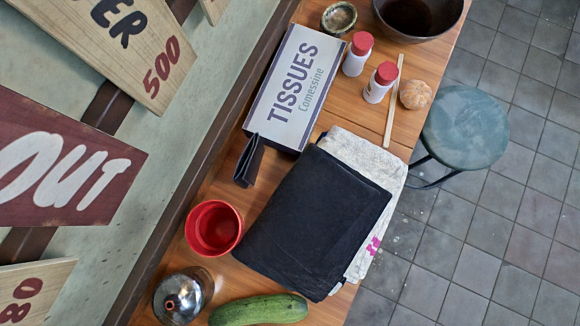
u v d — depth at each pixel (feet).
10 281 0.611
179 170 1.415
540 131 5.010
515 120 5.051
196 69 1.154
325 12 1.891
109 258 1.155
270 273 1.603
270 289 1.682
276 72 1.743
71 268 0.781
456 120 2.987
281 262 1.558
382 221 1.642
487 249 4.614
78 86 0.684
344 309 1.659
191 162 1.499
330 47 1.776
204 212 1.579
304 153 1.627
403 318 4.414
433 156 3.001
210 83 1.321
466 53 5.312
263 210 1.664
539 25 5.430
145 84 0.747
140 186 1.141
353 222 1.550
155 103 0.819
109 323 1.345
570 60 5.287
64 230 0.848
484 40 5.367
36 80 0.586
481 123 2.980
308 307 1.662
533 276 4.530
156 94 0.806
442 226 4.689
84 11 0.515
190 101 1.221
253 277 1.695
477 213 4.729
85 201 0.686
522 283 4.509
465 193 4.796
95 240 1.014
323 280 1.548
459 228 4.682
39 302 0.720
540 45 5.345
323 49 1.773
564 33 5.396
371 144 1.758
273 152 1.846
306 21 2.035
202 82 1.247
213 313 1.565
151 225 1.387
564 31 5.404
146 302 1.620
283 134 1.665
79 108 0.714
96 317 1.263
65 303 1.005
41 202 0.571
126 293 1.372
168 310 1.350
